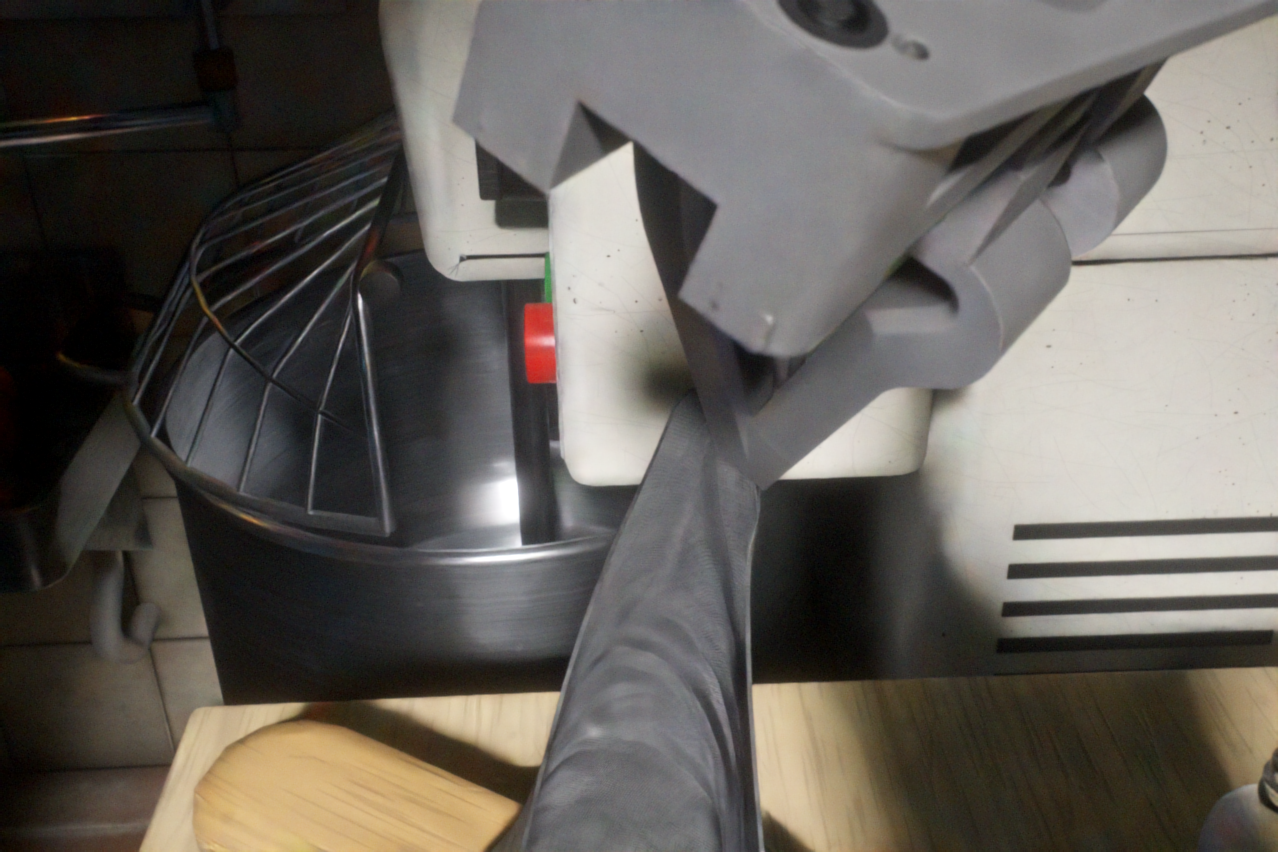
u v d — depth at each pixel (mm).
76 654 1623
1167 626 883
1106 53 100
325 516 773
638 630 288
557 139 105
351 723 494
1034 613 872
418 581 806
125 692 1655
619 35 97
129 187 1338
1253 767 467
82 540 1252
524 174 109
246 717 498
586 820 357
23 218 1350
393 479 1282
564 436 582
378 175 1340
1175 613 878
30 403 1428
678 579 270
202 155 1324
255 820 378
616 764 348
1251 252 731
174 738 1694
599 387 559
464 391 1272
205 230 940
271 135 1316
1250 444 816
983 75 92
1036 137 133
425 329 1228
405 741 485
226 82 1201
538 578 807
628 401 563
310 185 1343
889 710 494
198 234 917
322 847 369
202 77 1197
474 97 108
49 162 1323
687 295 105
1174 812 449
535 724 491
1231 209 711
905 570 900
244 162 1329
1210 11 109
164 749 1702
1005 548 848
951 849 437
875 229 96
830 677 1202
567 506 1323
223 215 933
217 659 985
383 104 1305
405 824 374
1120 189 169
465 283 1219
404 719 495
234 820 380
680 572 268
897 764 470
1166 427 808
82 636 1610
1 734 1680
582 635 238
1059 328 772
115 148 1318
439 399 1267
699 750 327
